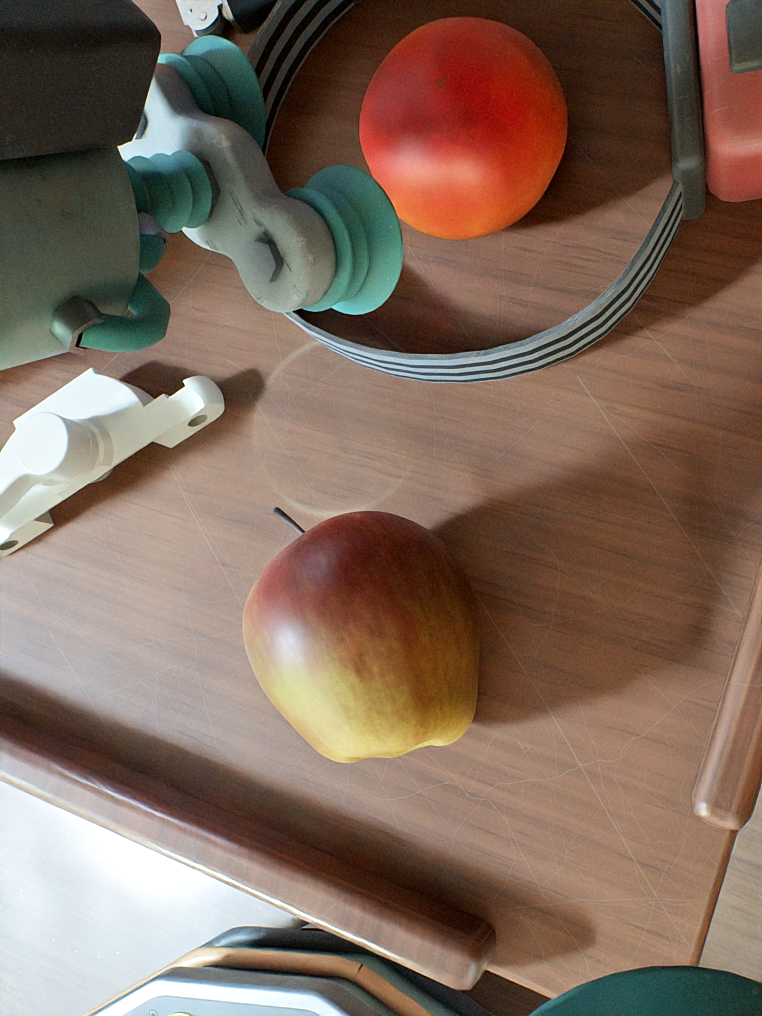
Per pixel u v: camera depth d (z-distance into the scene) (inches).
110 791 11.79
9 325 6.83
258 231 8.56
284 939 39.40
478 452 11.77
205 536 12.72
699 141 10.03
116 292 7.37
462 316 12.03
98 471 12.61
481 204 10.78
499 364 11.14
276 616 9.82
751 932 38.08
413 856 11.45
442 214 10.99
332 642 9.54
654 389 11.25
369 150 10.99
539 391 11.64
